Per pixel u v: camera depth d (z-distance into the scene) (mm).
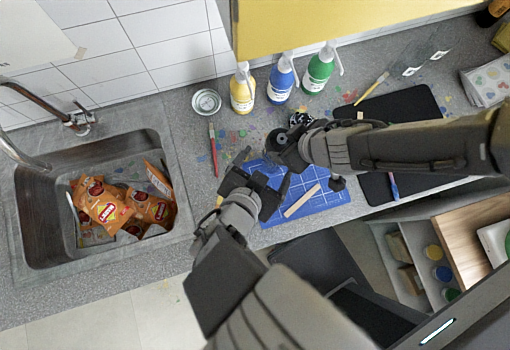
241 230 405
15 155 539
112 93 839
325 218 837
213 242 302
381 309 990
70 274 775
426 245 1348
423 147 279
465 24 1005
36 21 546
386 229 1639
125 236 969
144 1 576
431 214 1113
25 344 1513
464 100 939
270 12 267
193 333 1555
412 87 938
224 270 201
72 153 893
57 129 864
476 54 979
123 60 720
